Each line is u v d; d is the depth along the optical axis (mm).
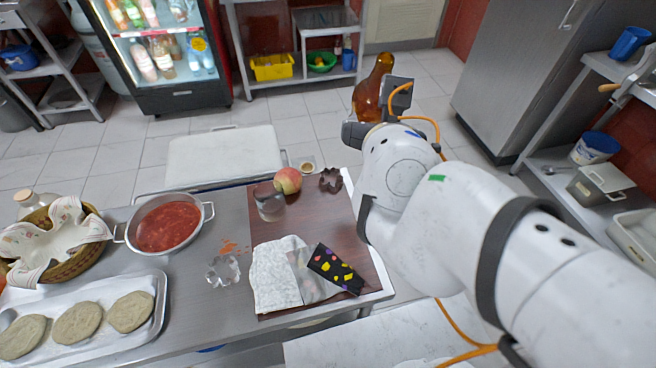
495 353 615
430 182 252
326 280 704
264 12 2614
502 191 221
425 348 620
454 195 229
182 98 2294
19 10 1754
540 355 166
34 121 2256
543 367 171
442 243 227
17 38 2276
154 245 755
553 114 1681
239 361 1131
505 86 1817
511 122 1822
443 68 3031
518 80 1718
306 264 709
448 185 237
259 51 2861
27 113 2203
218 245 769
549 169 1853
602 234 1557
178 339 626
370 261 742
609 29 1403
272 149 1182
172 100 2295
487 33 1882
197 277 713
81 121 2414
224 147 1186
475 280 197
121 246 764
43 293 663
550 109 1754
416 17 2991
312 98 2662
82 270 707
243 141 1210
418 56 3188
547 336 159
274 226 804
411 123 2449
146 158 2152
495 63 1862
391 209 324
